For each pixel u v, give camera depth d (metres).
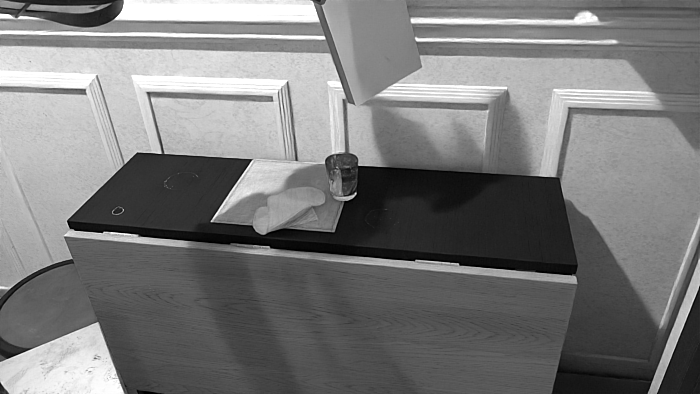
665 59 0.905
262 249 0.905
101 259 0.974
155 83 1.104
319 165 1.080
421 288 0.868
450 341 0.918
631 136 0.979
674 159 0.987
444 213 0.931
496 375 0.941
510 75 0.968
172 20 1.009
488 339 0.899
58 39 1.098
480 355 0.922
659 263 1.109
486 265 0.842
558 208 0.928
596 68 0.933
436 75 0.993
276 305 0.952
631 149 0.992
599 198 1.057
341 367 1.008
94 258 0.977
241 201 0.988
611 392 1.290
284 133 1.108
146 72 1.105
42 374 0.935
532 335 0.876
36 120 1.218
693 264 1.090
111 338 1.094
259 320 0.981
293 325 0.971
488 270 0.838
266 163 1.096
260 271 0.915
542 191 0.972
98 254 0.969
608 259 1.127
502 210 0.931
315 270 0.890
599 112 0.967
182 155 1.142
